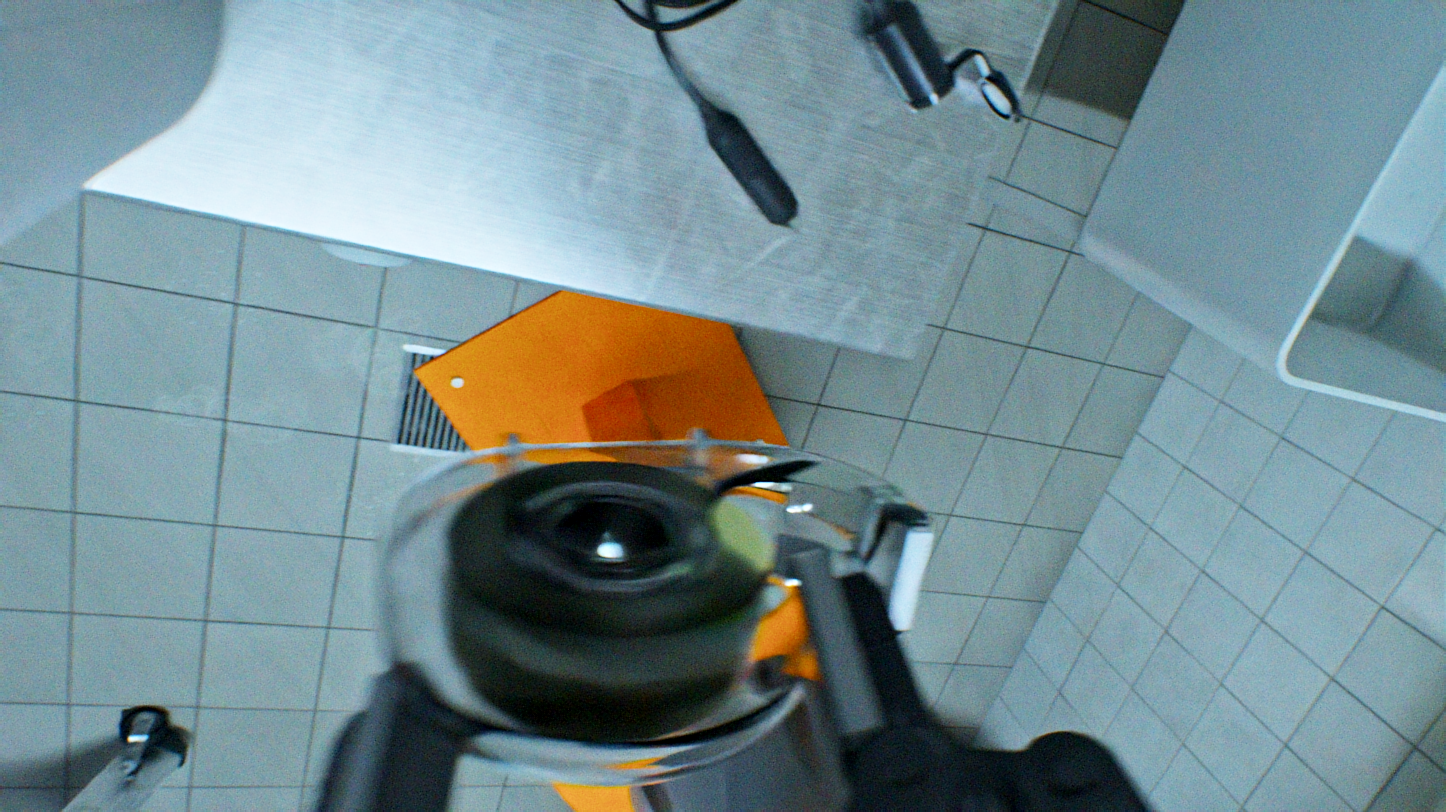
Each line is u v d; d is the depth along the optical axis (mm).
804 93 468
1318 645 1547
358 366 1452
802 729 844
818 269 516
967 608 2096
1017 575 2091
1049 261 1722
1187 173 939
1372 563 1485
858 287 529
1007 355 1796
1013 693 2216
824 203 499
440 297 1438
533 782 1971
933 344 1736
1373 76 761
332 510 1553
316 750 1773
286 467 1496
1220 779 1677
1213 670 1724
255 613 1602
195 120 400
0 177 202
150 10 294
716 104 459
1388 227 1181
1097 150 1641
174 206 413
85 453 1397
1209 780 1697
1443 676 1367
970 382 1801
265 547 1550
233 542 1530
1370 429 1521
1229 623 1707
